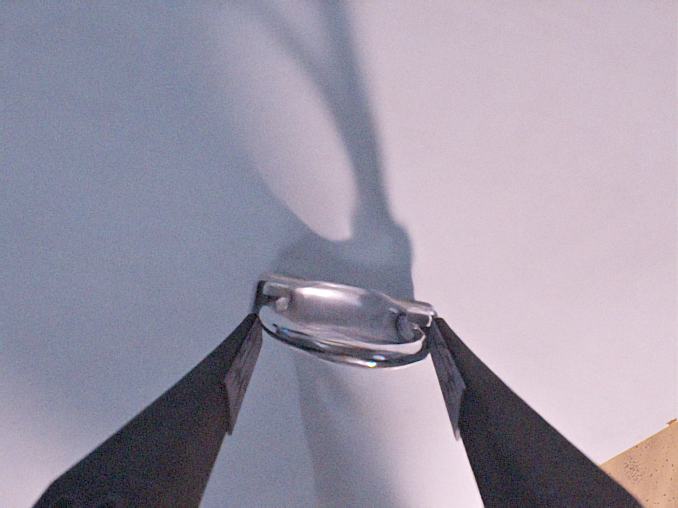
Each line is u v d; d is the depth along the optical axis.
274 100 0.160
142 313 0.168
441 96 0.161
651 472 0.273
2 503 0.177
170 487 0.070
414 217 0.165
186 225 0.165
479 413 0.090
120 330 0.169
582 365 0.173
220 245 0.166
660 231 0.167
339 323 0.163
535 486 0.068
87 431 0.173
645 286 0.169
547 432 0.081
